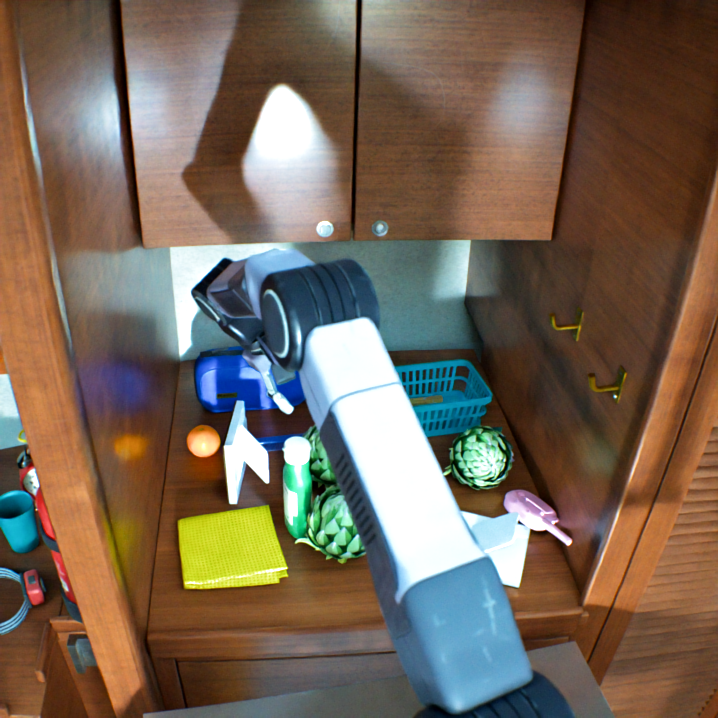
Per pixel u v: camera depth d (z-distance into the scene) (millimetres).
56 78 635
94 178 805
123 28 906
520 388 1352
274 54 947
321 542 1071
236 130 1009
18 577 1244
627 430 931
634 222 873
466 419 1392
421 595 486
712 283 740
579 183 1027
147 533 1102
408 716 894
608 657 1153
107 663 893
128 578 938
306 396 590
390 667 1113
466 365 1467
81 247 749
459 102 1004
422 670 495
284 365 598
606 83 903
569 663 951
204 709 900
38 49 574
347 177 1065
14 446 1563
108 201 883
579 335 1071
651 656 1178
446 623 481
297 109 997
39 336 609
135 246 1075
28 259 565
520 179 1081
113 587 808
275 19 918
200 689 1117
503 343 1439
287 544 1181
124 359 977
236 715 894
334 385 547
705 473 915
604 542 984
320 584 1116
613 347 960
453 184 1081
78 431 680
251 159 1038
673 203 775
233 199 1073
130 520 975
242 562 1134
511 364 1397
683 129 733
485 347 1564
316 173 1058
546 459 1233
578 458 1096
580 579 1097
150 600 1088
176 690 1117
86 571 788
